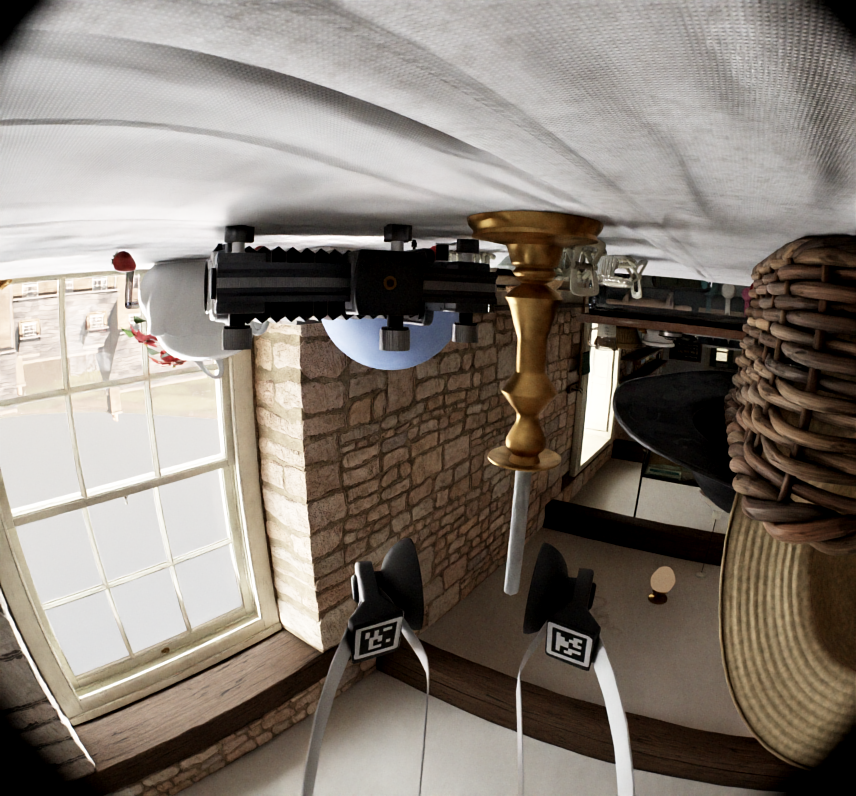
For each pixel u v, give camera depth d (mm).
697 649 2540
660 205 198
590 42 64
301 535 2096
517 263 307
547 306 305
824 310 190
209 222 306
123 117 90
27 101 62
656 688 2261
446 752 1936
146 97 81
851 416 174
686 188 159
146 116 93
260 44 63
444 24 62
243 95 92
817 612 252
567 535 4297
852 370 174
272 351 2017
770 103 70
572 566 3761
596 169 149
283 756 1811
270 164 161
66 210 187
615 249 467
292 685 2018
